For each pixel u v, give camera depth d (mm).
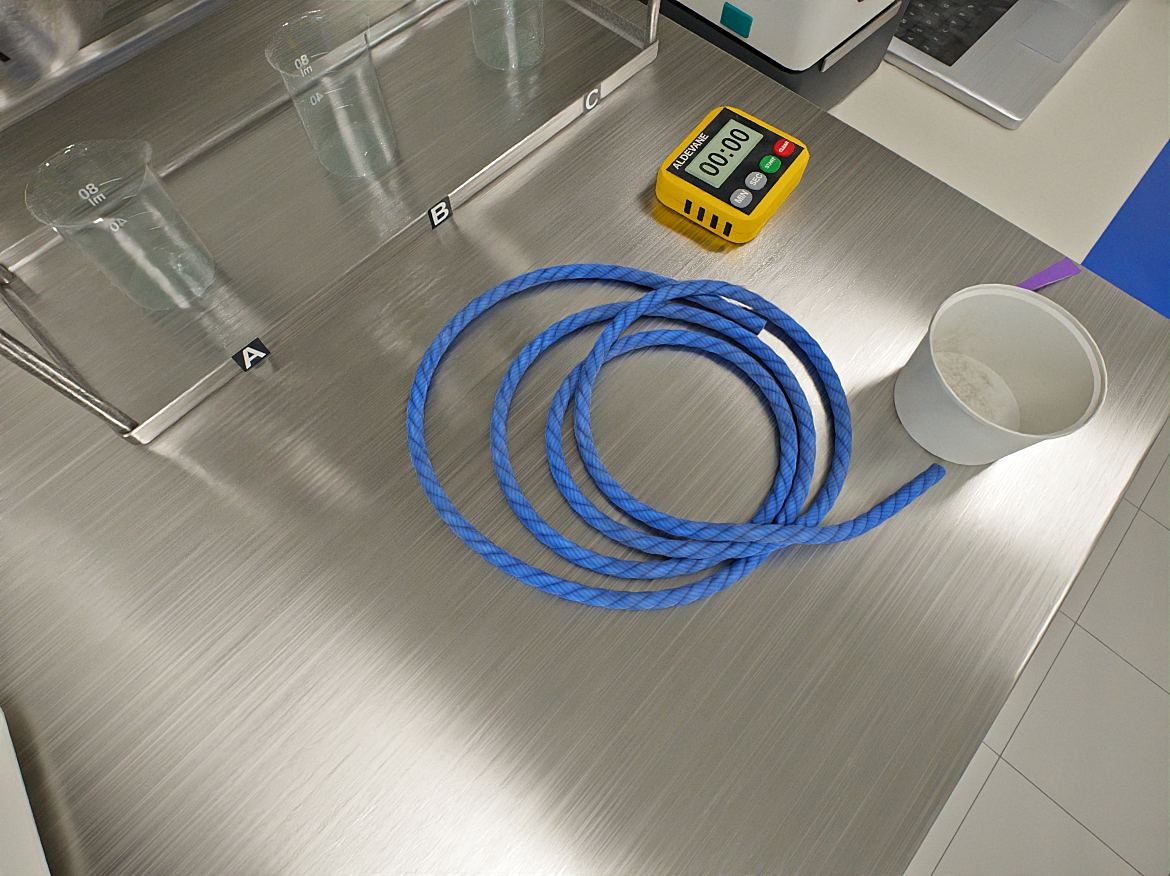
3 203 372
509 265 362
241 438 316
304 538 296
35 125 398
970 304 309
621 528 294
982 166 623
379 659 276
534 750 263
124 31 213
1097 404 278
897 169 400
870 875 248
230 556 292
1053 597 293
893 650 282
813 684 276
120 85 414
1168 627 1174
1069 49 679
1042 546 303
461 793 256
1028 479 317
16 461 308
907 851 251
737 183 364
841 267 367
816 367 336
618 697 272
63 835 246
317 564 291
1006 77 658
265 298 346
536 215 377
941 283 365
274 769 257
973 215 386
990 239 379
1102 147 638
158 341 333
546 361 337
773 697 273
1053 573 298
